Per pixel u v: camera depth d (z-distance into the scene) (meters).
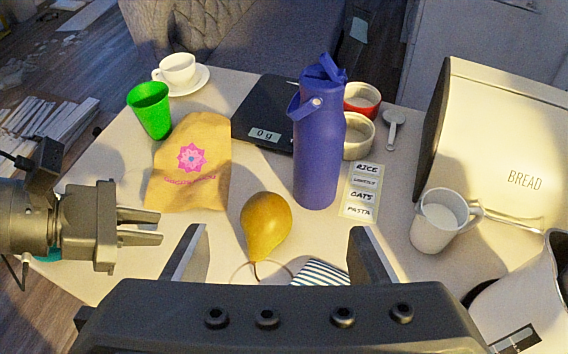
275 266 0.517
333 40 1.772
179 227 0.563
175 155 0.642
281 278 0.504
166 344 0.071
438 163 0.526
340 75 0.397
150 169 0.646
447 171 0.525
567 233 0.296
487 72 0.548
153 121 0.639
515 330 0.310
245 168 0.641
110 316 0.077
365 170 0.628
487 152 0.497
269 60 1.590
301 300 0.086
